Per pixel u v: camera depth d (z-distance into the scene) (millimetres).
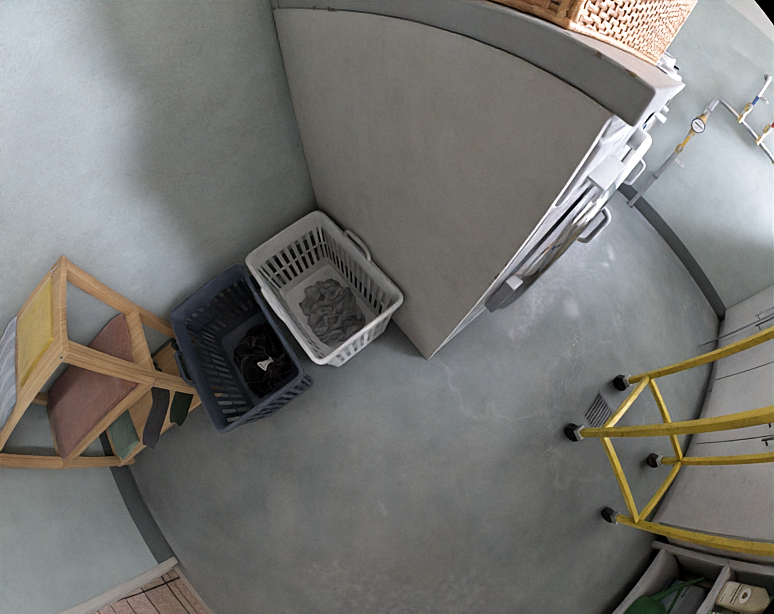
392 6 179
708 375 835
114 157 331
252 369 850
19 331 271
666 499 618
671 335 937
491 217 307
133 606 442
